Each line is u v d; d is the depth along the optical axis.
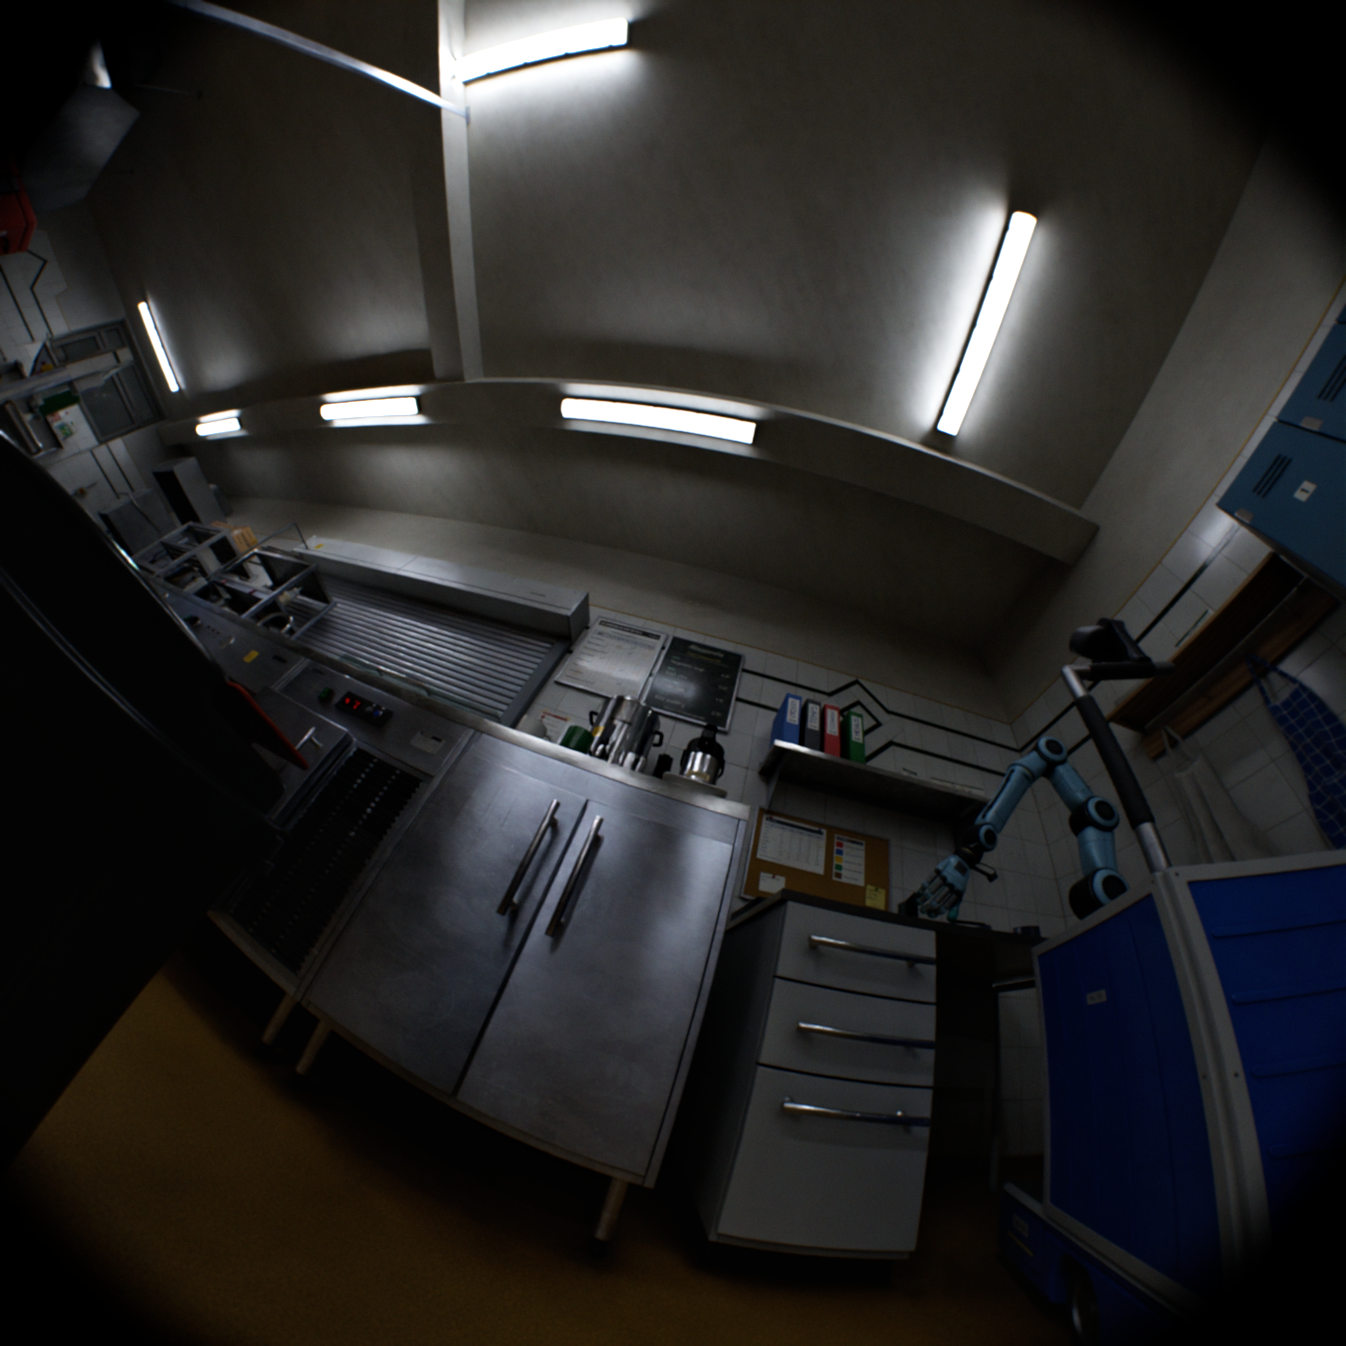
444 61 0.784
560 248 1.646
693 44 0.757
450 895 0.650
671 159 1.206
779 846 1.518
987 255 1.106
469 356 2.129
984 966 0.876
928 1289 0.237
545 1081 0.459
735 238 1.443
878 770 1.519
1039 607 2.037
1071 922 1.214
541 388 2.104
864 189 1.100
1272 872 0.197
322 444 3.093
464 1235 0.267
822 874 1.436
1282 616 0.588
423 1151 0.417
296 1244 0.144
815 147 1.020
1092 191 0.685
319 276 1.875
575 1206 0.418
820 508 2.397
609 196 1.395
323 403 2.480
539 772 0.881
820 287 1.509
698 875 0.730
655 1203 0.488
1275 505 0.425
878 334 1.580
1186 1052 0.170
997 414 1.609
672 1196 0.528
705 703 2.028
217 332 2.282
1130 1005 0.276
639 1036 0.523
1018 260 1.024
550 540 3.159
